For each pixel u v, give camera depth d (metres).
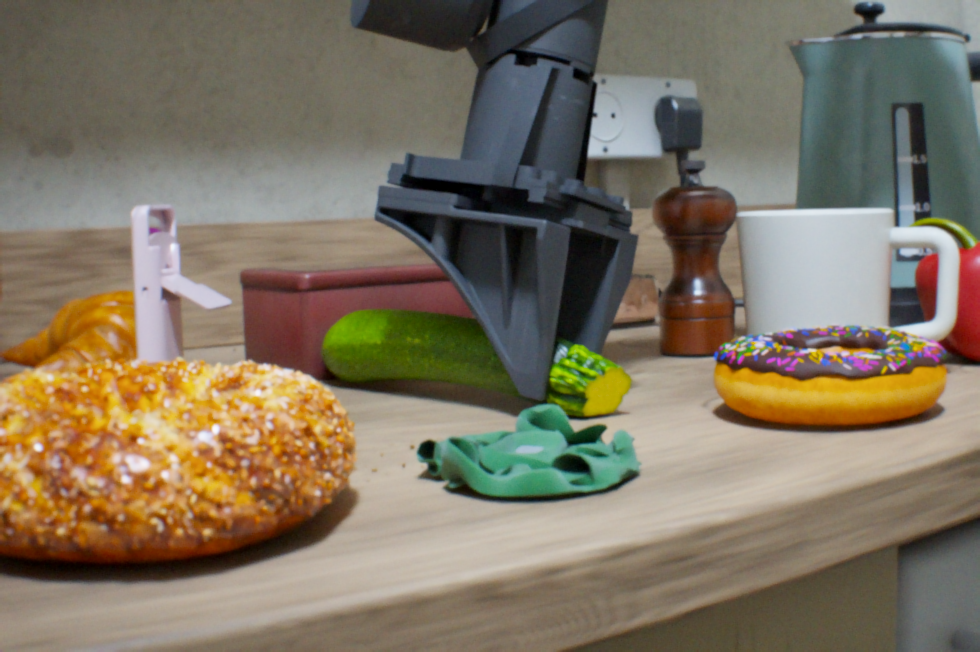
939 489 0.424
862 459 0.422
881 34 0.815
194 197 0.823
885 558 0.446
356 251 0.889
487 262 0.540
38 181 0.753
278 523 0.318
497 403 0.572
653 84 1.029
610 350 0.767
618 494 0.385
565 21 0.552
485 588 0.305
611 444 0.434
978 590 0.518
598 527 0.346
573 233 0.573
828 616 0.426
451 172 0.545
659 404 0.557
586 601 0.325
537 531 0.343
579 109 0.561
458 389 0.618
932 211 0.800
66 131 0.765
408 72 0.930
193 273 0.810
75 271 0.758
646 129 1.024
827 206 0.829
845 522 0.392
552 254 0.513
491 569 0.308
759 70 1.167
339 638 0.278
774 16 1.182
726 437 0.474
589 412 0.522
